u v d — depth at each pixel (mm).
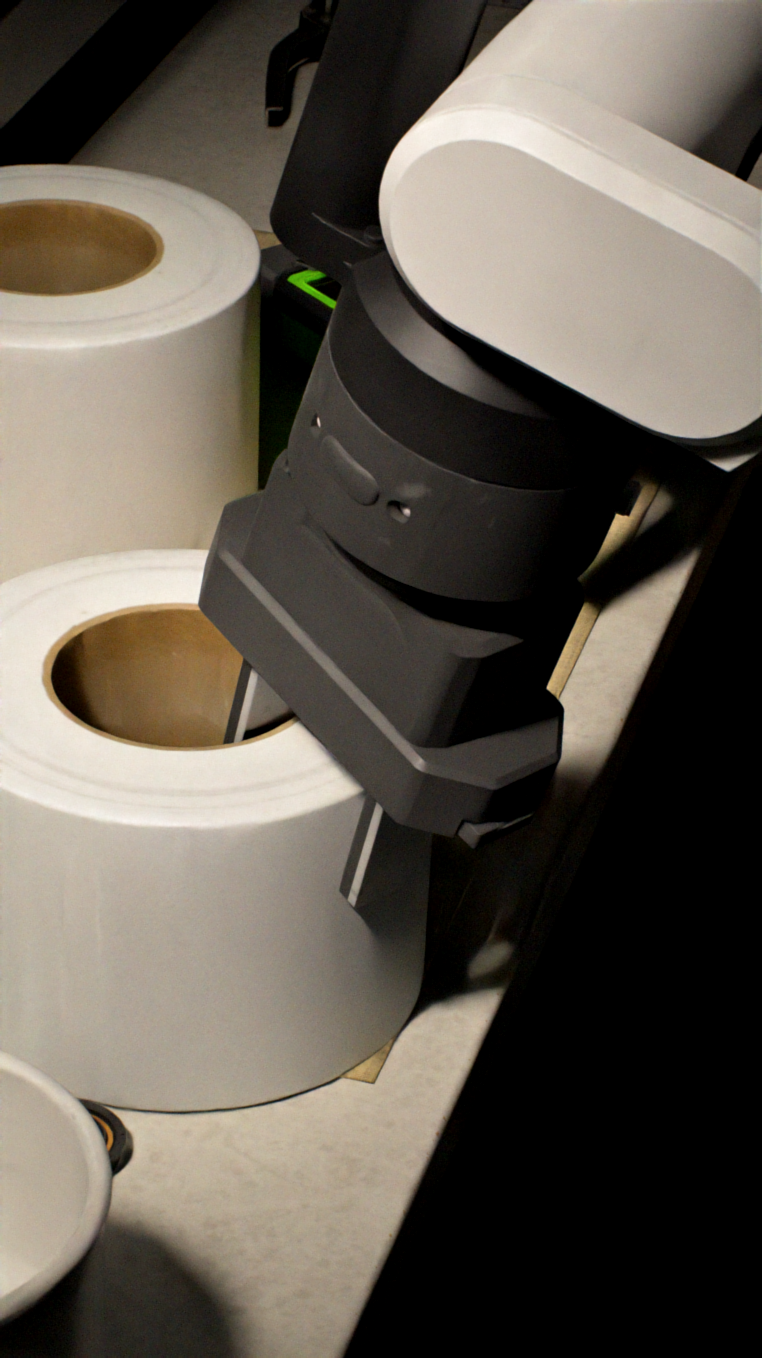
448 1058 1095
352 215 905
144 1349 981
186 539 1319
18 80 1556
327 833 1028
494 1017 1118
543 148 821
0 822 1030
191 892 1022
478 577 927
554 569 936
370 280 903
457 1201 2349
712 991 2069
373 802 1007
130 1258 1013
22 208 1349
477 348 889
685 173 824
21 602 1104
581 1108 2295
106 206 1348
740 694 1962
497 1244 2319
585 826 1220
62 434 1272
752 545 1912
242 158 1656
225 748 1041
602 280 833
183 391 1285
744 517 1905
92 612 1100
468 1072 1093
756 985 2058
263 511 985
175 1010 1045
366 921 1059
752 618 1935
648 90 847
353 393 911
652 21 864
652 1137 2291
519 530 917
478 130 826
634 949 2219
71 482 1283
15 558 1299
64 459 1278
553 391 889
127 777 1026
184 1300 999
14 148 1656
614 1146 2288
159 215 1343
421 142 835
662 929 2206
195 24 1794
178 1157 1051
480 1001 1120
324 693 987
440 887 1169
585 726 1256
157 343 1267
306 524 971
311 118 897
